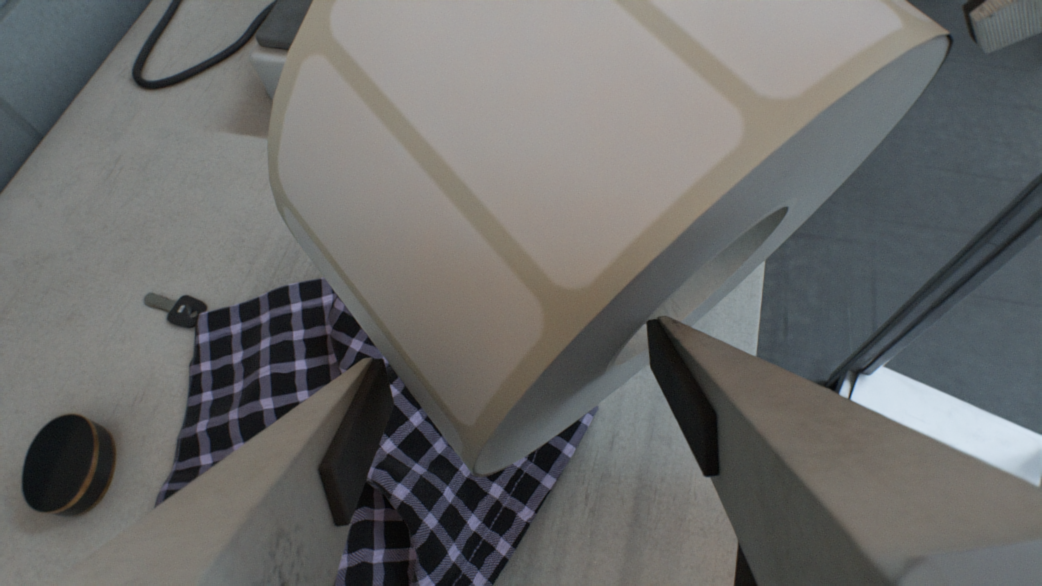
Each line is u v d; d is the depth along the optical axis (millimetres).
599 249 64
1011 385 1301
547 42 68
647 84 65
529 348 69
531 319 69
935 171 1568
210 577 50
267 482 64
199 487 65
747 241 120
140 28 604
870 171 1582
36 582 367
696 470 372
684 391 81
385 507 364
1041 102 1650
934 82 1707
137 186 508
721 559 348
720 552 350
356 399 91
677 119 63
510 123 68
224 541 54
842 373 1220
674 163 62
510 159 68
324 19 79
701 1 67
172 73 570
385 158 77
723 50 64
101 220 494
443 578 333
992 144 1596
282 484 65
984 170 1560
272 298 439
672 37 65
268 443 74
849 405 61
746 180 63
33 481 372
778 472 55
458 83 71
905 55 68
